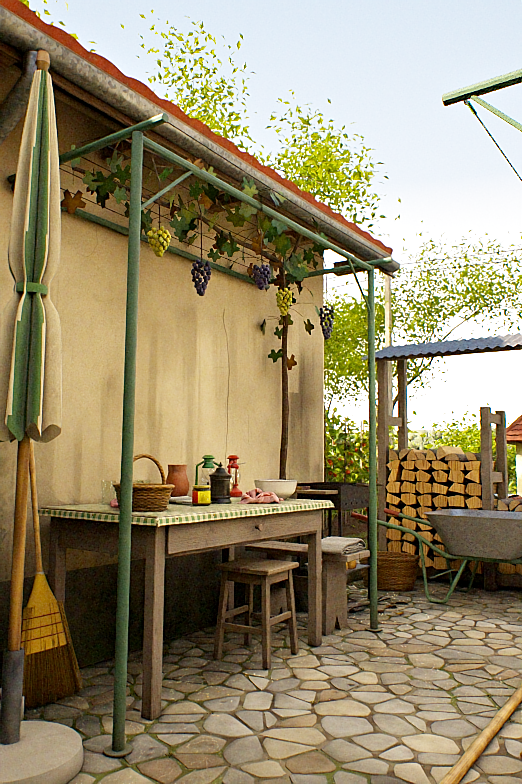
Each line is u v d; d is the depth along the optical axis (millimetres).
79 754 2014
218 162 3272
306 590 3817
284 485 3421
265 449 4324
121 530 2205
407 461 5368
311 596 3425
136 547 2532
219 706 2549
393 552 5183
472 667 3070
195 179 3877
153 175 3581
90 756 2108
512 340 5149
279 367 4517
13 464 2775
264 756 2133
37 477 2869
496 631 3733
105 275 3257
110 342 3260
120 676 2152
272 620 3084
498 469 5362
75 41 2618
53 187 2254
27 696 2458
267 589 3063
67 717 2435
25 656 2503
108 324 3255
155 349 3521
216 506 2965
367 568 4956
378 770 2034
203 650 3312
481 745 2153
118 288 3324
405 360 5961
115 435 3254
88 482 3099
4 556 2717
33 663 2520
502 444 5362
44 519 2887
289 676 2918
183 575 3605
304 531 3315
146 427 3434
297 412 4678
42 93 2268
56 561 2792
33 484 2728
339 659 3174
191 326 3775
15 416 2058
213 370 3919
